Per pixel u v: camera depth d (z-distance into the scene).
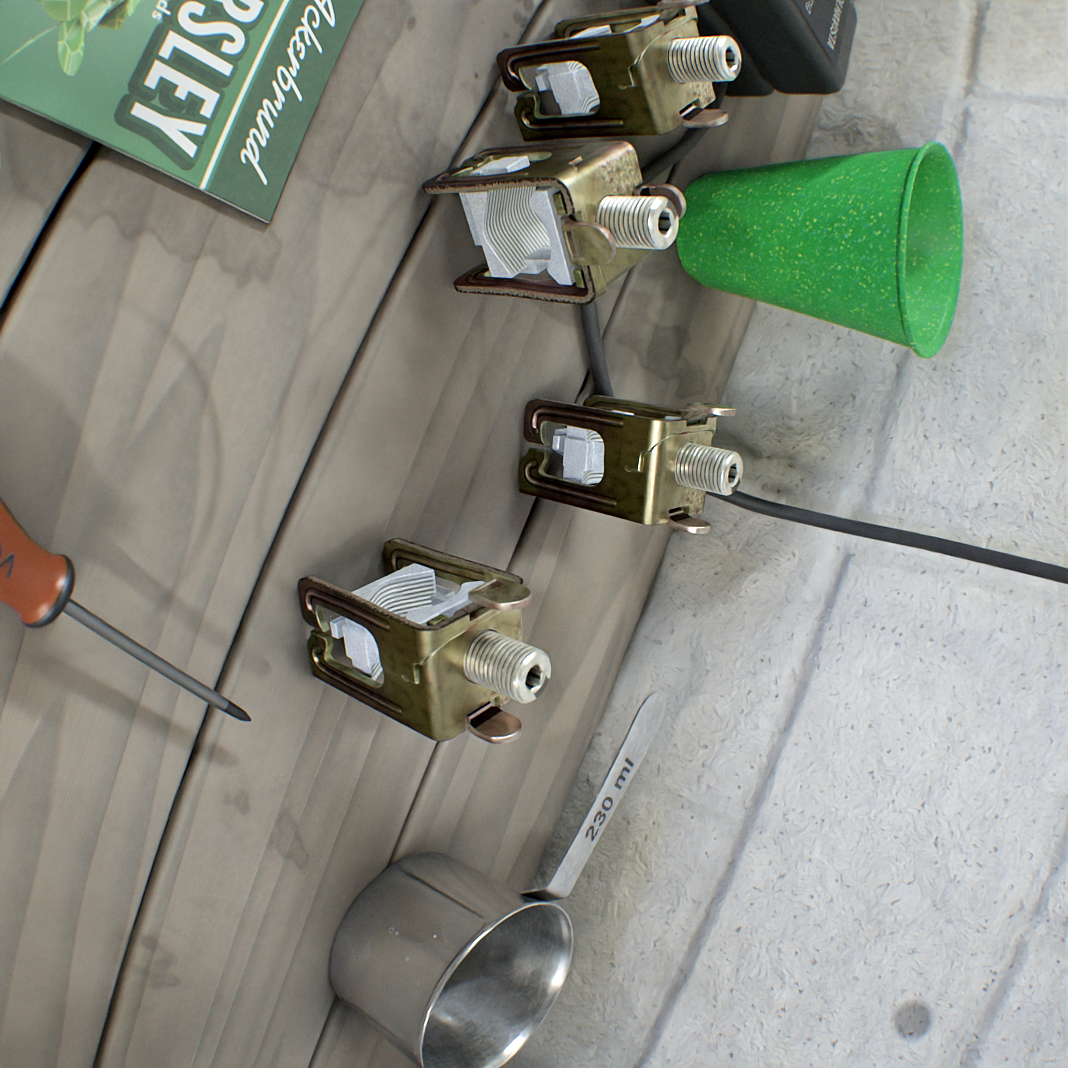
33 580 0.169
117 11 0.163
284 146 0.210
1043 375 0.340
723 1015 0.326
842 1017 0.301
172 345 0.204
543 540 0.335
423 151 0.248
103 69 0.166
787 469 0.393
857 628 0.353
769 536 0.388
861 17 0.453
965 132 0.394
